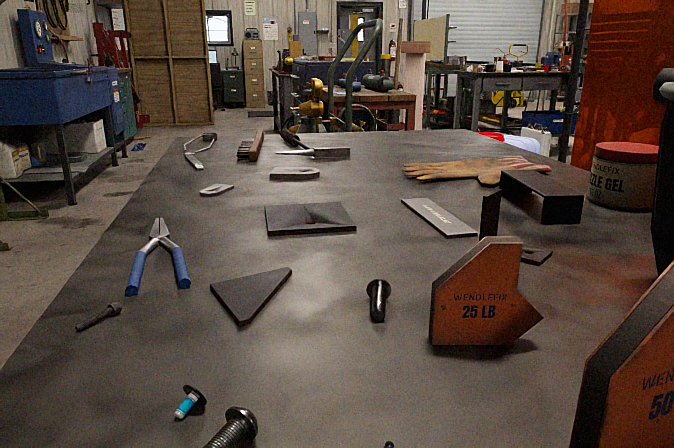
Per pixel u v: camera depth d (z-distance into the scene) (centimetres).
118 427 28.1
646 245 54.5
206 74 776.6
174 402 30.2
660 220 44.9
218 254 52.3
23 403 30.1
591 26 142.8
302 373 32.9
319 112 176.6
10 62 454.5
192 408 29.7
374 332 37.7
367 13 1102.0
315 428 28.1
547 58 612.3
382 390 31.2
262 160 97.7
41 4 524.8
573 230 59.1
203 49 764.4
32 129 451.1
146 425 28.3
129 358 34.5
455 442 27.0
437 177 80.9
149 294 43.7
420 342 36.4
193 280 46.3
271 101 1106.9
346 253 52.5
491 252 33.5
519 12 1136.7
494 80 525.5
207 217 64.0
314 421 28.6
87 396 30.7
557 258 51.1
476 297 34.5
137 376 32.6
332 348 35.7
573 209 61.1
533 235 57.5
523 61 1172.5
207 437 27.4
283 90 539.7
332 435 27.6
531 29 1153.0
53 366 33.6
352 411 29.4
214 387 31.5
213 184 80.0
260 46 1002.7
